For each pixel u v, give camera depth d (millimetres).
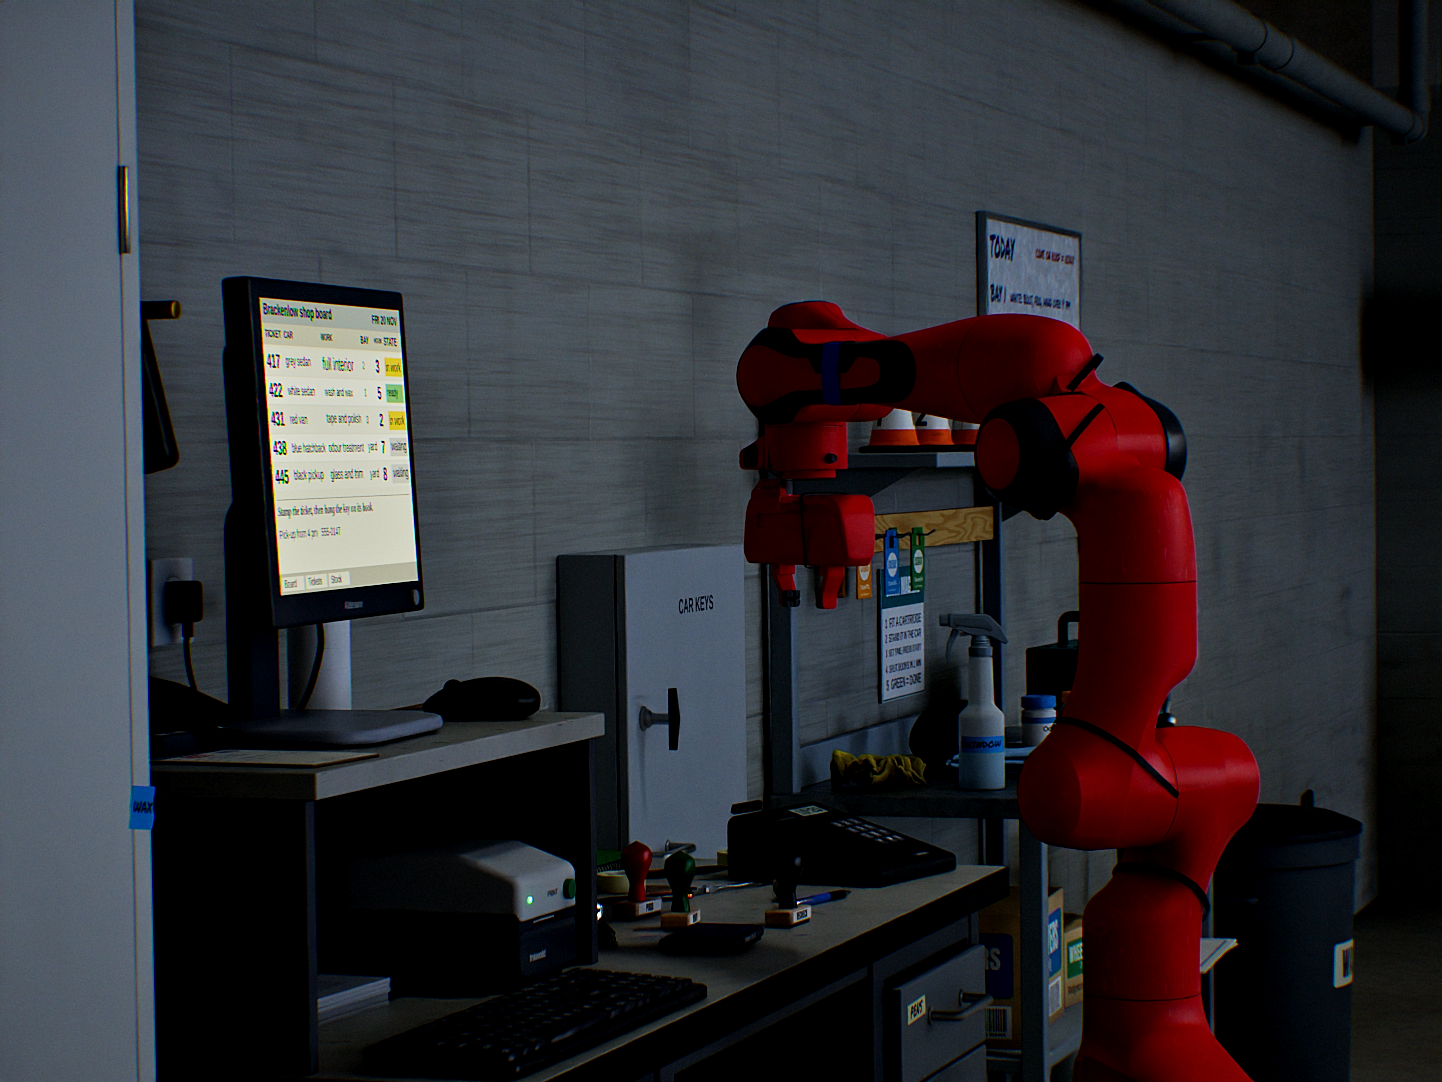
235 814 2841
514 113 4386
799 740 5318
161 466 2551
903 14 6032
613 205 4712
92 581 2442
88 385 2437
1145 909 3336
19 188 2351
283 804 2827
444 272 4181
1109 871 7517
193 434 3580
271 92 3750
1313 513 9964
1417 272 10983
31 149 2366
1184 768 3345
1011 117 6730
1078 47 7254
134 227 2500
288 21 3788
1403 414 11014
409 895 3279
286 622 2999
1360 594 10767
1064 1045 5326
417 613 4103
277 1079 2832
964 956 4035
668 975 3345
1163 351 8041
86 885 2433
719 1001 3190
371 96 3988
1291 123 9628
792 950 3500
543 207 4476
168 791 2859
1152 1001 3334
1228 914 6513
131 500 2495
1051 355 3439
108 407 2464
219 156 3635
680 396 4962
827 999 3812
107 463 2462
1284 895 6512
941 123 6261
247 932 2842
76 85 2423
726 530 5149
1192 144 8356
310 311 3089
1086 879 7315
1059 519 7092
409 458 3298
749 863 4068
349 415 3161
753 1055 3842
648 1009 3064
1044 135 6980
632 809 4506
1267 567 9282
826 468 3799
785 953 3480
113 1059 2469
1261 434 9204
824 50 5606
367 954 3296
